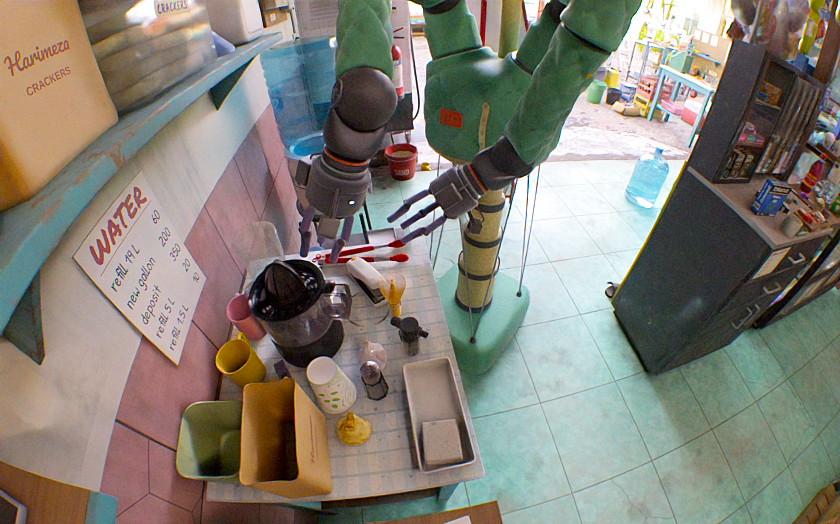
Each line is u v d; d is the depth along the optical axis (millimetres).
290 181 1424
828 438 858
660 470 1022
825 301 1493
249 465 373
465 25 707
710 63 2791
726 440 1043
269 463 436
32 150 141
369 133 375
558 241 2014
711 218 911
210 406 466
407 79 2236
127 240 396
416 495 886
